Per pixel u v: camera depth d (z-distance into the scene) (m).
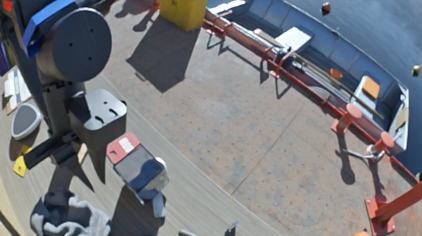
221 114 1.717
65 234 0.322
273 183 1.472
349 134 1.931
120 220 0.416
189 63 1.969
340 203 1.481
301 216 1.365
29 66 0.290
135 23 2.174
